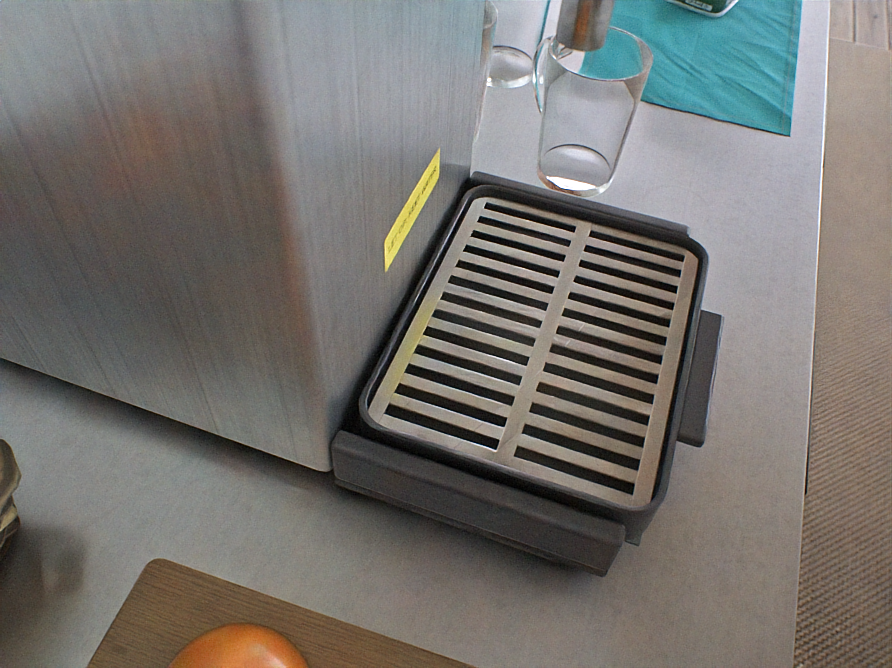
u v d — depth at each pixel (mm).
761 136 676
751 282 562
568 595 410
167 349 386
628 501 392
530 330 461
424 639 392
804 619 1301
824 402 1591
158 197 296
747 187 630
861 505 1442
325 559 417
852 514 1430
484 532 417
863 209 1986
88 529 423
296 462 435
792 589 416
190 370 394
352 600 404
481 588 410
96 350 416
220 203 285
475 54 464
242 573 410
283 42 233
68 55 255
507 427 417
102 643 367
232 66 234
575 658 389
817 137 678
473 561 420
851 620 1302
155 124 266
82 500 433
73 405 473
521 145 654
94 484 440
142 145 276
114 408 473
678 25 791
